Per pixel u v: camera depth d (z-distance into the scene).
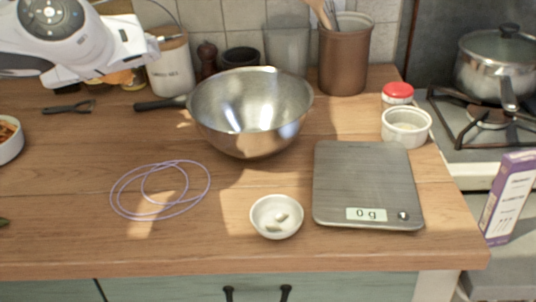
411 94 0.863
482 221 0.705
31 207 0.736
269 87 0.880
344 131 0.864
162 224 0.685
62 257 0.644
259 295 0.730
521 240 0.743
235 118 0.885
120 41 0.639
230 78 0.867
